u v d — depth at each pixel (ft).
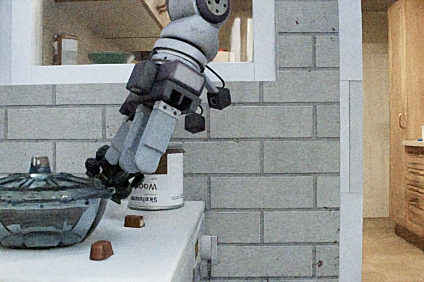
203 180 3.702
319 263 3.677
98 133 3.727
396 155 15.608
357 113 3.648
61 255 1.962
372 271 11.940
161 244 2.180
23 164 3.753
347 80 3.653
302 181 3.674
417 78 14.670
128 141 2.104
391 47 16.037
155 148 2.000
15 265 1.796
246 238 3.695
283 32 3.665
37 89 3.741
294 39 3.662
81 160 3.735
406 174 14.643
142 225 2.578
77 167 3.737
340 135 3.659
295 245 3.682
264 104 3.677
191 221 2.752
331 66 3.654
